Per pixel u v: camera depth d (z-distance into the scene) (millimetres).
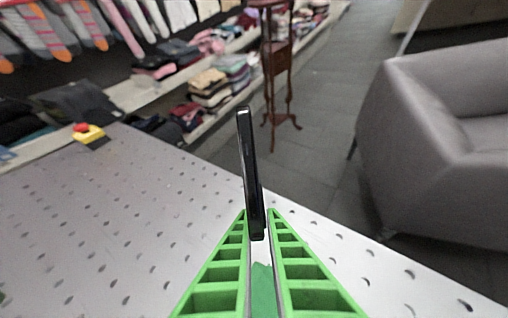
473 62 850
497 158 507
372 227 1100
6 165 968
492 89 855
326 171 1409
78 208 535
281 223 106
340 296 66
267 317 307
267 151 1656
